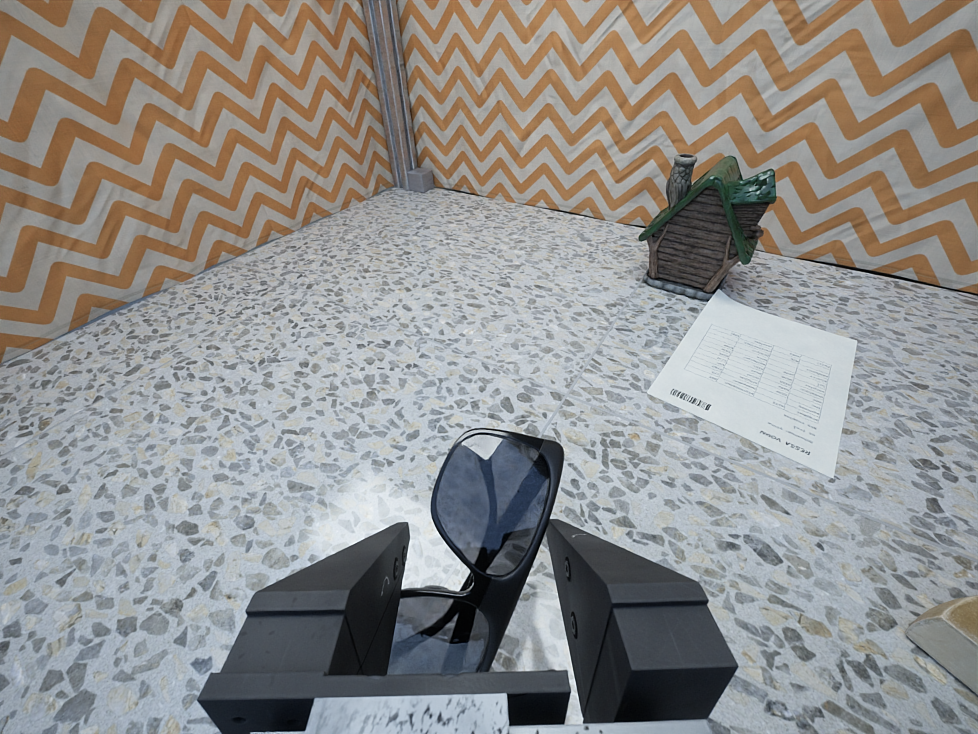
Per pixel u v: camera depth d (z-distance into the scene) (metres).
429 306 0.492
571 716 0.203
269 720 0.085
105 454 0.337
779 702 0.203
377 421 0.355
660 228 0.465
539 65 0.590
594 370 0.396
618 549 0.136
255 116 0.567
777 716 0.199
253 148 0.580
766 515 0.279
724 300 0.473
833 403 0.352
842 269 0.527
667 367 0.395
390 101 0.716
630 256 0.572
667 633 0.094
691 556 0.260
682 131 0.547
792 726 0.196
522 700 0.083
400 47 0.682
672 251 0.473
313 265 0.583
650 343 0.424
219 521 0.289
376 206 0.755
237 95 0.539
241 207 0.600
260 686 0.082
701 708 0.098
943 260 0.476
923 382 0.369
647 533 0.272
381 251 0.610
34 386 0.405
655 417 0.348
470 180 0.775
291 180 0.650
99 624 0.240
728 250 0.435
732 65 0.478
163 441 0.346
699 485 0.298
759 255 0.563
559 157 0.656
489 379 0.391
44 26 0.380
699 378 0.382
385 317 0.477
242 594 0.251
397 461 0.323
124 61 0.439
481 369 0.402
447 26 0.633
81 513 0.296
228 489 0.308
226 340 0.453
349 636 0.103
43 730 0.204
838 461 0.309
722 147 0.529
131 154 0.470
